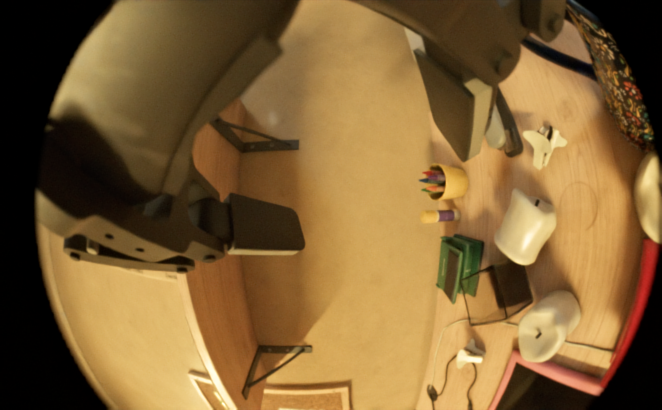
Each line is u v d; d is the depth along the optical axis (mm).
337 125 419
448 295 287
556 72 100
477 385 218
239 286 329
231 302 278
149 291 304
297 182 398
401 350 424
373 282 418
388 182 434
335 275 404
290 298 383
